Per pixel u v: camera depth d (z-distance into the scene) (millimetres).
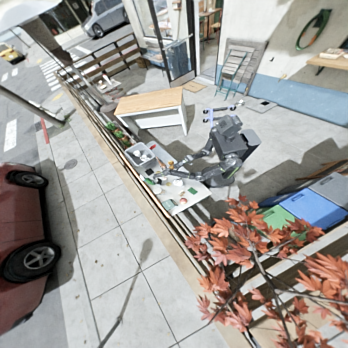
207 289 466
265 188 1804
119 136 2050
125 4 3515
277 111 2391
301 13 1485
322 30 1446
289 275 884
